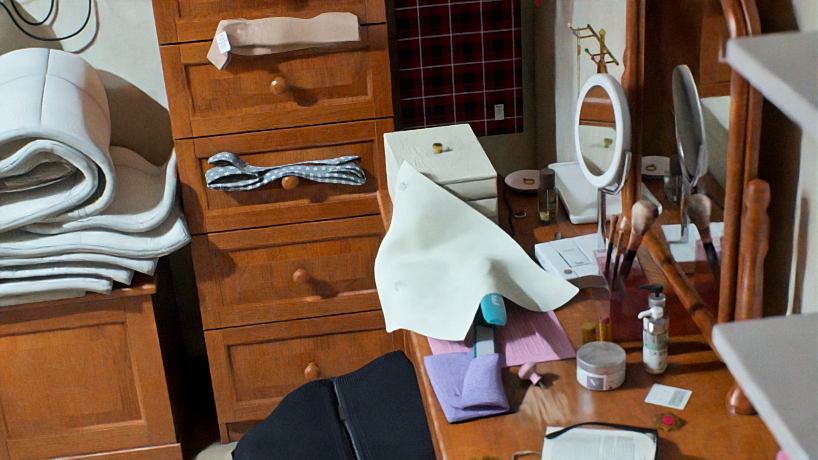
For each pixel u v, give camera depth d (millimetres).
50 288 2607
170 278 3110
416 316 1918
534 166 3210
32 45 2911
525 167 3208
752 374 1016
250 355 2832
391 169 2231
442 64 2993
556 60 2838
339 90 2585
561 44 2769
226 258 2721
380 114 2614
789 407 972
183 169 2613
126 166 2795
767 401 982
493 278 1914
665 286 1958
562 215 2208
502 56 3002
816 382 1000
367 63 2566
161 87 2994
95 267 2628
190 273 3219
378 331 2851
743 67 947
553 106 2926
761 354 1042
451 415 1668
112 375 2767
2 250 2565
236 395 2879
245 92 2558
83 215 2580
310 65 2552
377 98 2598
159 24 2473
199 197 2645
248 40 2491
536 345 1821
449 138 2247
